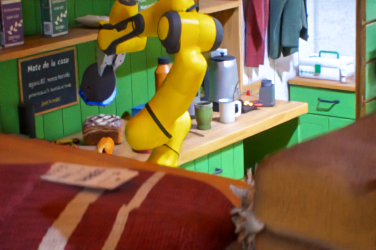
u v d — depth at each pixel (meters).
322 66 5.367
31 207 0.668
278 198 0.429
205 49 3.112
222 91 4.402
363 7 2.713
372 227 0.397
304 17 5.199
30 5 3.876
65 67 4.056
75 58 4.096
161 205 0.683
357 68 2.784
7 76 3.823
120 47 3.371
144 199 0.693
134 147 3.183
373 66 2.781
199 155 3.894
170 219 0.642
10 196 0.681
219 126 4.169
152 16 3.210
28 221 0.642
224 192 0.819
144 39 3.418
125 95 4.384
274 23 5.166
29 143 0.995
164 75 4.141
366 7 2.709
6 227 0.640
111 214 0.649
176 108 3.132
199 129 4.124
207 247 0.633
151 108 3.162
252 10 5.013
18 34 3.664
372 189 0.400
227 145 4.075
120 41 3.312
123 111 4.385
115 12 3.439
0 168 0.750
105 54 3.534
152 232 0.632
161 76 4.144
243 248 0.683
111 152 3.761
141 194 0.702
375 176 0.423
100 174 0.725
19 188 0.691
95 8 4.169
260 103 4.461
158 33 3.070
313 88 5.361
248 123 4.196
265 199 0.434
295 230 0.424
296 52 5.301
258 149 4.707
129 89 4.400
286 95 5.479
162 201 0.694
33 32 3.905
